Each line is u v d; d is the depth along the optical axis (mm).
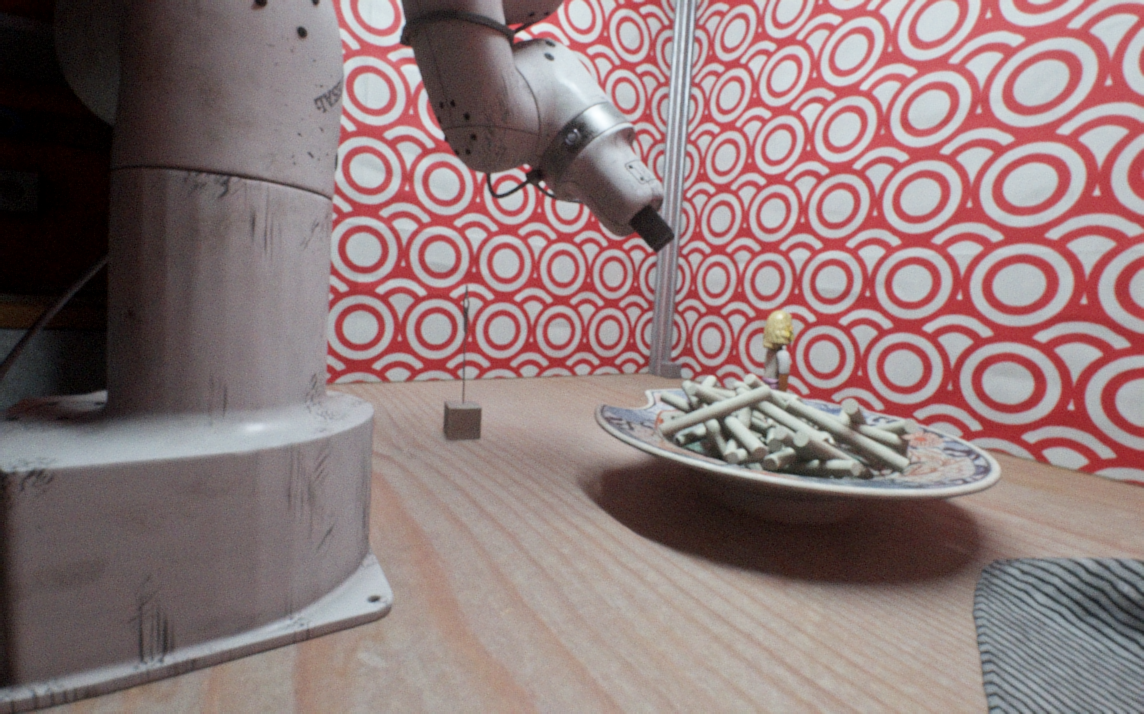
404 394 639
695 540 296
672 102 930
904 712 176
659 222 356
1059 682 186
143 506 163
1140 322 453
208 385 189
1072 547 317
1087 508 389
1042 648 206
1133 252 457
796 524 327
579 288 865
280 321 203
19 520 147
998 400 538
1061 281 498
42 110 1062
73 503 154
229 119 185
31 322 665
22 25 813
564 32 809
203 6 177
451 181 730
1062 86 501
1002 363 536
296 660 181
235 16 181
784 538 306
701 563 270
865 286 659
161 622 168
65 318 683
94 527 157
